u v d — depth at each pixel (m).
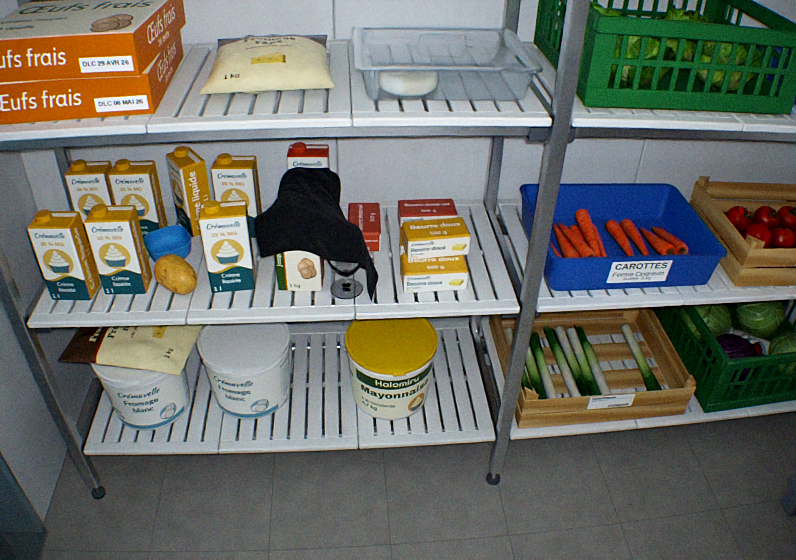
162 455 1.727
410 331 1.605
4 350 1.398
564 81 1.046
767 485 1.692
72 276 1.260
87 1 1.119
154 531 1.537
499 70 1.285
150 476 1.669
